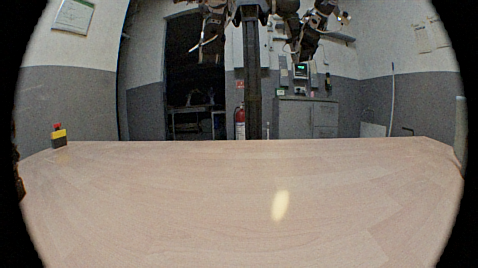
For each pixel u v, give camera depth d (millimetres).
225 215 74
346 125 1707
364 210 58
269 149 197
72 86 502
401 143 171
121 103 1948
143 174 120
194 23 2915
